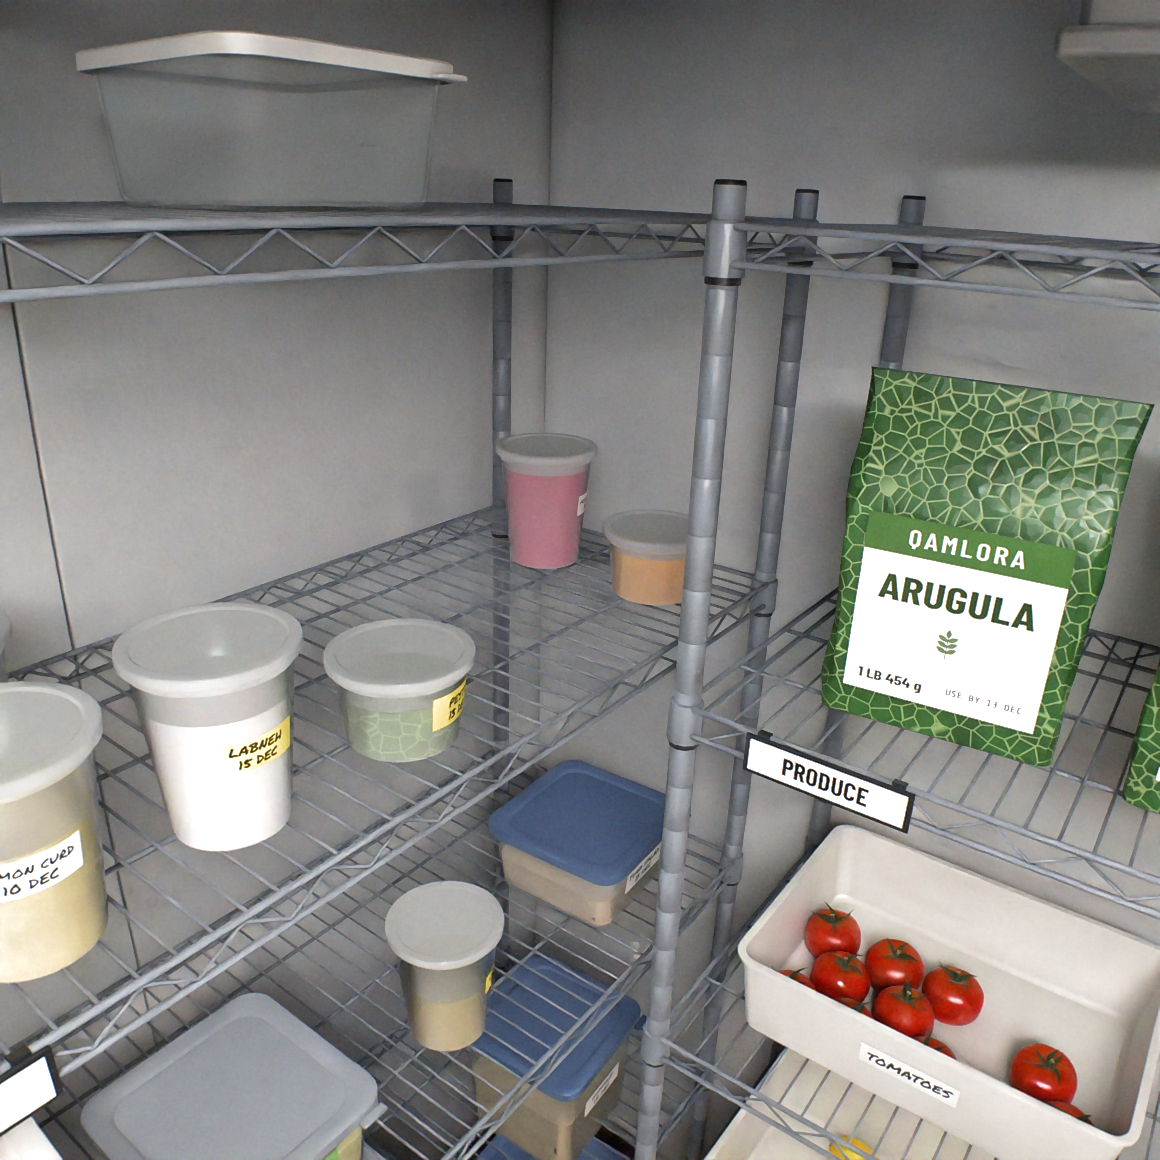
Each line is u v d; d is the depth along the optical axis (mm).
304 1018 1363
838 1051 956
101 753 994
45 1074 493
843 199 1100
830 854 1178
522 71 1236
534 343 1400
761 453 1261
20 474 854
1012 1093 835
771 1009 993
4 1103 476
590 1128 1318
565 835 1182
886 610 799
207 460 1011
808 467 1226
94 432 902
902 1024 982
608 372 1367
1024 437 732
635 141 1235
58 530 897
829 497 1221
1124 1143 787
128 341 906
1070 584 720
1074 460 713
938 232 805
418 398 1240
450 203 1099
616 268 1309
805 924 1147
